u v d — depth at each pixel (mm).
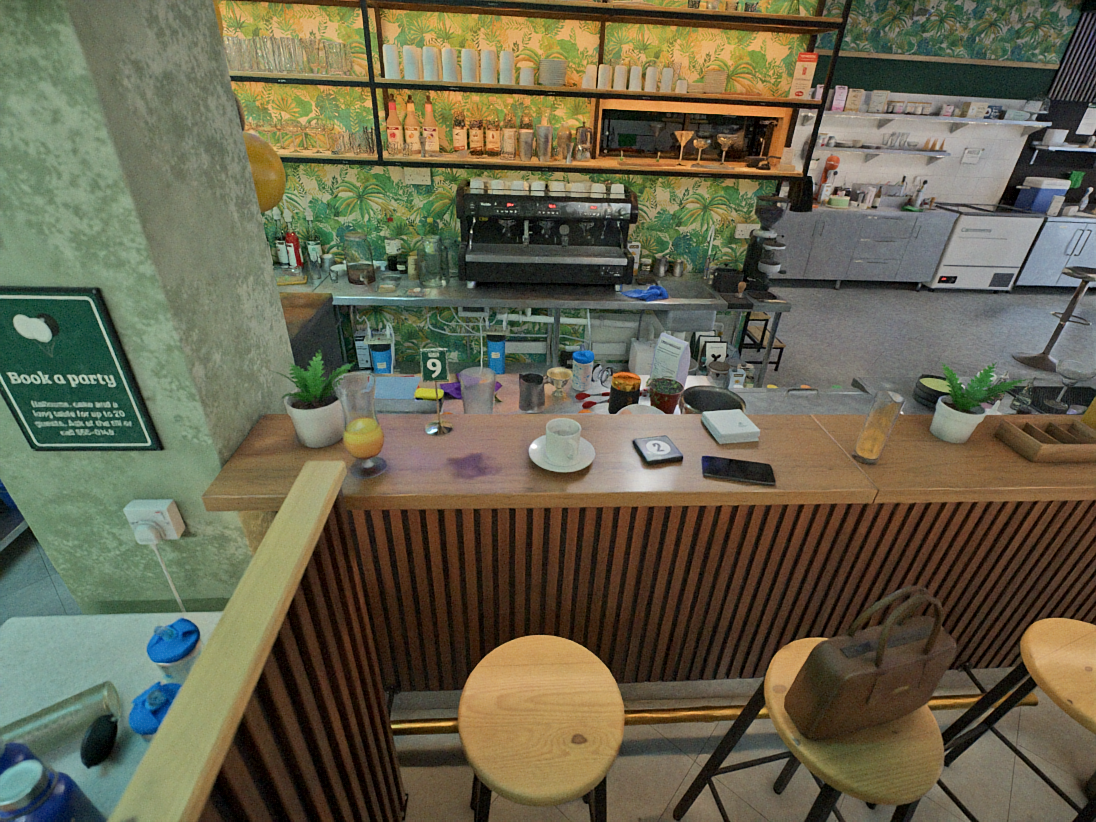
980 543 1605
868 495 1143
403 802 1542
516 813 1590
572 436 1117
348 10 2746
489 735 1007
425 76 2663
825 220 5764
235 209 1163
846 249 5944
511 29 2834
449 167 2857
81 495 1127
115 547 1206
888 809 1638
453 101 2985
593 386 2015
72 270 894
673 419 1348
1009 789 1700
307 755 813
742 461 1188
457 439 1231
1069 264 6191
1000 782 1717
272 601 709
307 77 2609
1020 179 6352
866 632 1000
